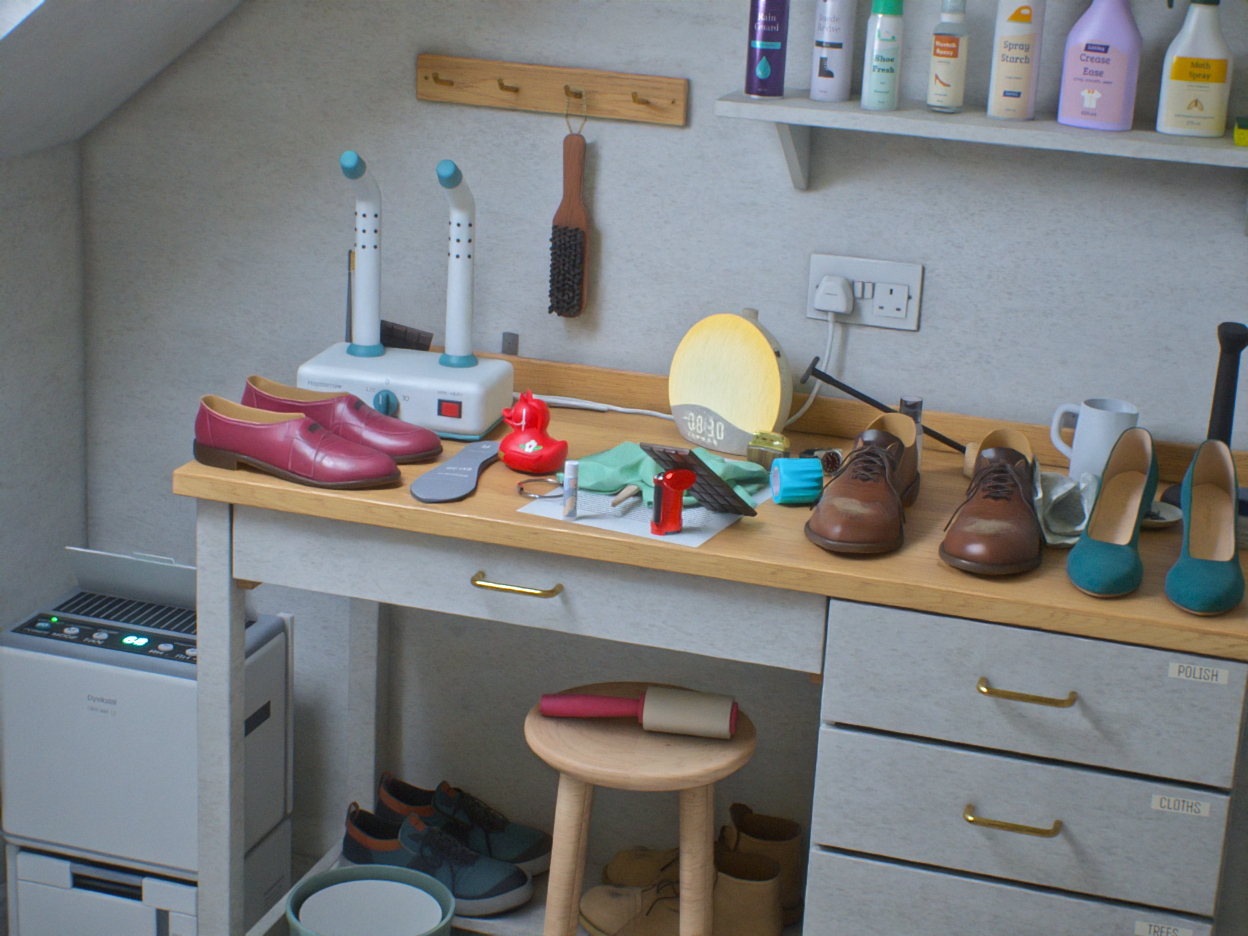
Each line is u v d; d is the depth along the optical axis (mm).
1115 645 2403
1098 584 2424
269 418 2728
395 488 2667
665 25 2924
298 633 3327
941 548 2525
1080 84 2679
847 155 2898
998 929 2530
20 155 3073
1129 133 2669
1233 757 2397
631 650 3174
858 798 2538
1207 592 2394
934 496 2749
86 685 3030
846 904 2577
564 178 2979
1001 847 2503
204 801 2822
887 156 2883
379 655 3228
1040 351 2891
